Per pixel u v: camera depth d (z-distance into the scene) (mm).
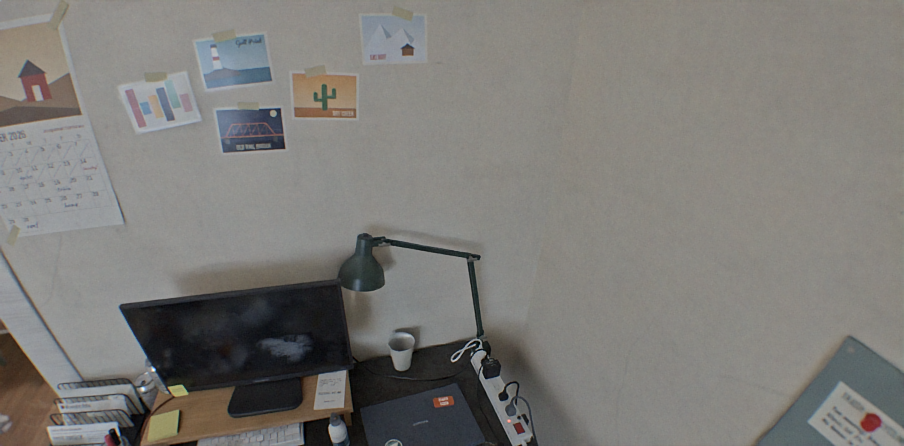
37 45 525
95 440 802
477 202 1032
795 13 407
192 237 828
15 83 537
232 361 851
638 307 808
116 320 864
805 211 450
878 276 367
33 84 553
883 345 364
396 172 911
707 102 574
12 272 702
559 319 1142
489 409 1048
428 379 1130
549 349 1224
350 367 970
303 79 732
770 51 454
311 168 839
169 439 798
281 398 924
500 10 779
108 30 564
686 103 615
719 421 621
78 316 821
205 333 788
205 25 622
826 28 375
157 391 927
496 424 1005
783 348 500
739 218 553
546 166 1039
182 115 686
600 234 906
